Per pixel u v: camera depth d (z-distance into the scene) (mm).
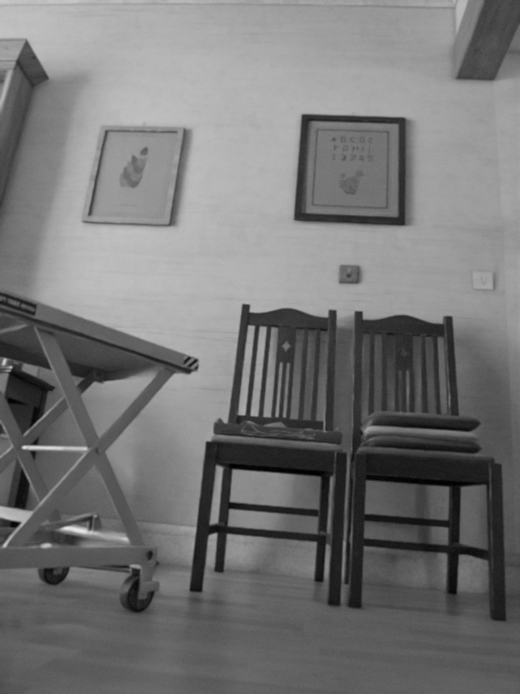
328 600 1549
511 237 2445
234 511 2175
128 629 1082
